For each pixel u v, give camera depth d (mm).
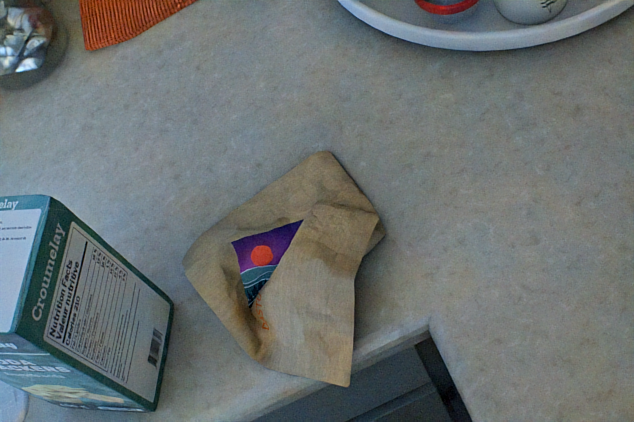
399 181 725
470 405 619
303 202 724
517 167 700
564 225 663
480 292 656
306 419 793
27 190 844
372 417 879
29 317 514
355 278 692
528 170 696
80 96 889
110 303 613
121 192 807
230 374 681
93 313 589
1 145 889
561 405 595
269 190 742
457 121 739
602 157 682
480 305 650
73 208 814
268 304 666
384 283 683
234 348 692
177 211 776
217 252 678
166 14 907
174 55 878
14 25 895
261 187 763
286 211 717
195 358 697
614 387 590
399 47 798
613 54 728
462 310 653
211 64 856
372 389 792
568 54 741
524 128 716
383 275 686
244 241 684
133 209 792
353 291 635
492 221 682
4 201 555
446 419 991
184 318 719
